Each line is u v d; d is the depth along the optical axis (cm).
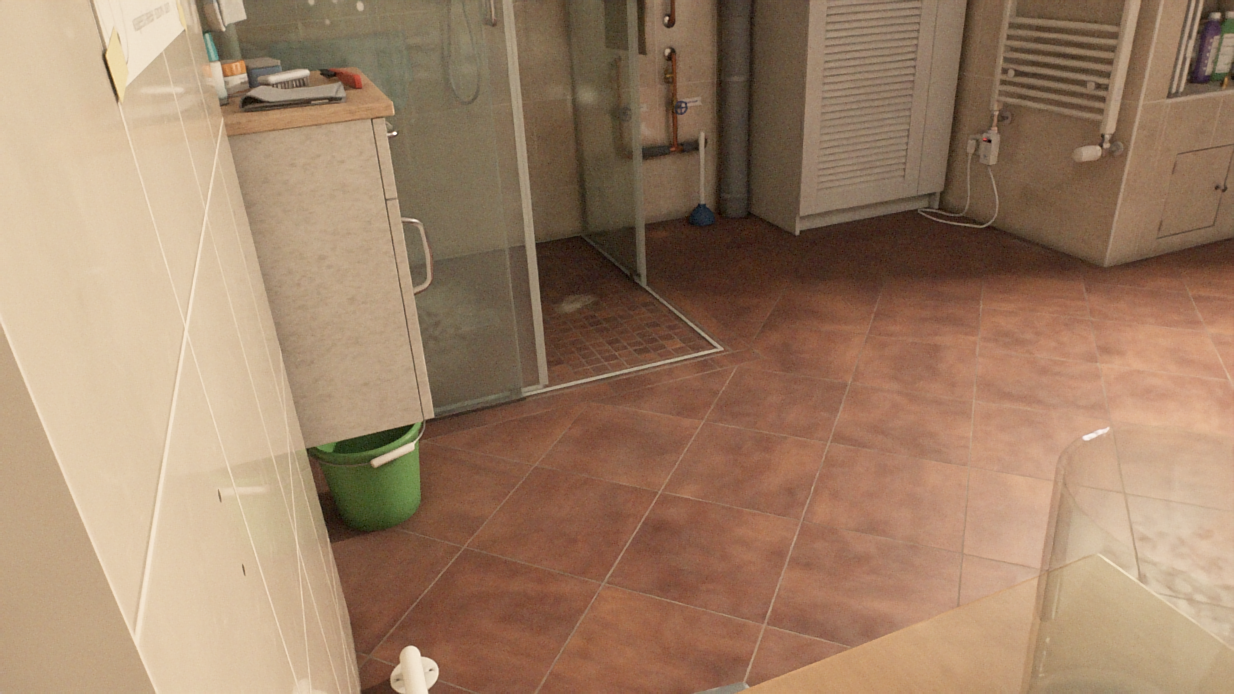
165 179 50.1
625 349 240.5
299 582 76.2
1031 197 300.2
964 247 300.9
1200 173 277.5
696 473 183.1
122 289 33.1
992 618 28.5
